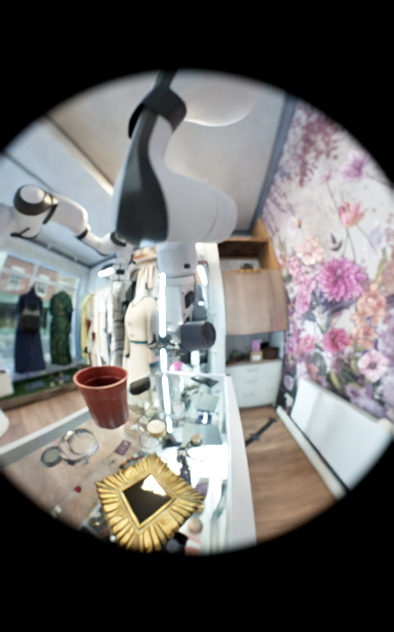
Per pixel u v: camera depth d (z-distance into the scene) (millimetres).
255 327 1036
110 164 456
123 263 501
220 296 1142
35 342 825
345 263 252
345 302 292
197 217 98
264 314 1025
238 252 1474
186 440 178
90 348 1427
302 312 723
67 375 1351
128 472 75
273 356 1076
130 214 71
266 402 988
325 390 331
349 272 239
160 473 85
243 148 354
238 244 1288
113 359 1290
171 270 208
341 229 207
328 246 340
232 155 449
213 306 1148
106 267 1878
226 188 856
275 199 670
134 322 831
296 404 531
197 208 90
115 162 453
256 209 1064
